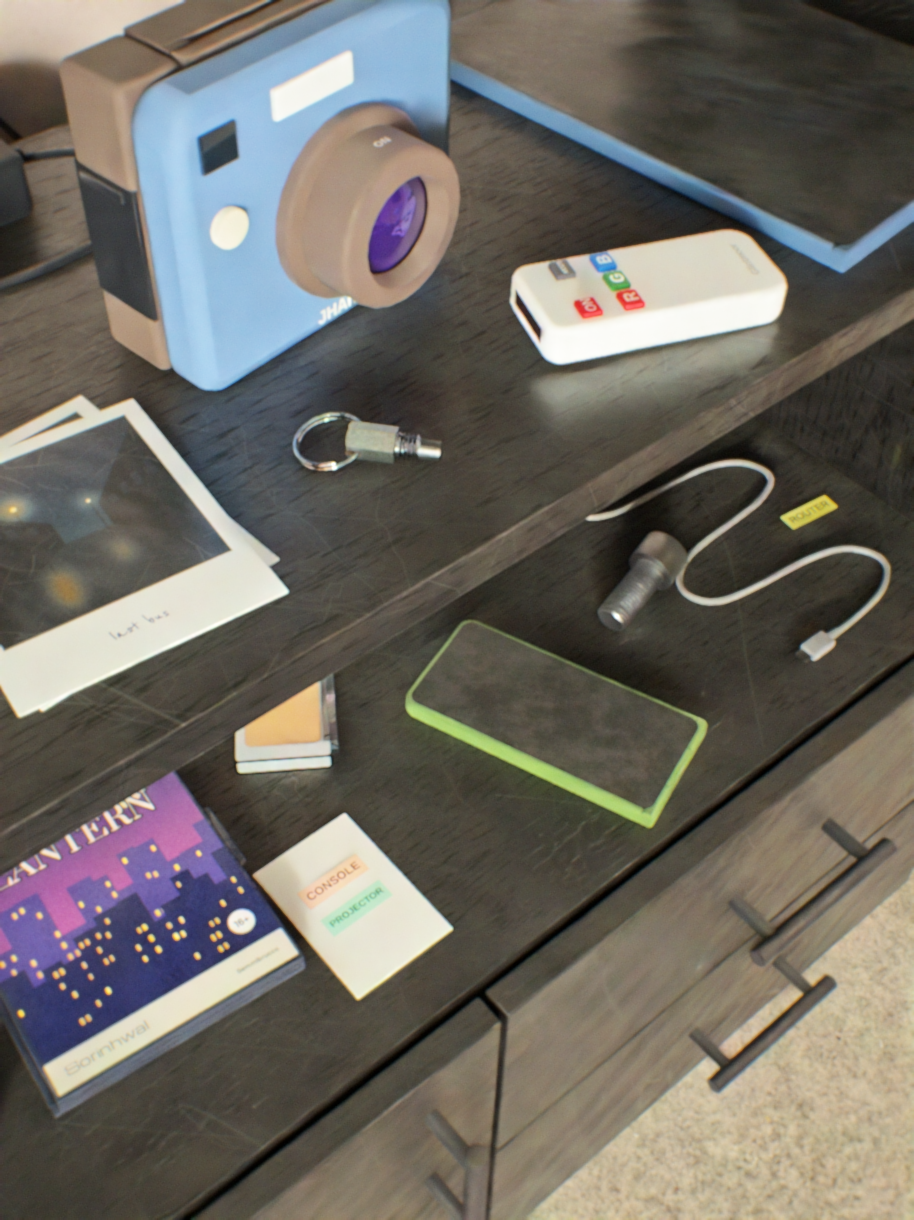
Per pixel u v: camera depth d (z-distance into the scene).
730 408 0.532
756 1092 1.119
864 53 0.682
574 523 0.506
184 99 0.447
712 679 0.852
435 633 0.873
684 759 0.800
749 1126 1.101
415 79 0.515
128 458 0.498
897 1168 1.081
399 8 0.493
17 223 0.597
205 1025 0.699
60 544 0.470
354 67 0.488
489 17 0.702
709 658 0.863
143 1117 0.672
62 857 0.750
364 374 0.534
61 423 0.513
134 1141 0.665
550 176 0.626
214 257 0.484
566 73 0.666
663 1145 1.090
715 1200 1.064
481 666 0.843
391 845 0.773
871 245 0.585
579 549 0.922
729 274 0.551
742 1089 1.120
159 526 0.476
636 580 0.875
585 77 0.664
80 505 0.483
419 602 0.470
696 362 0.541
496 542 0.479
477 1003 0.717
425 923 0.741
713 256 0.558
